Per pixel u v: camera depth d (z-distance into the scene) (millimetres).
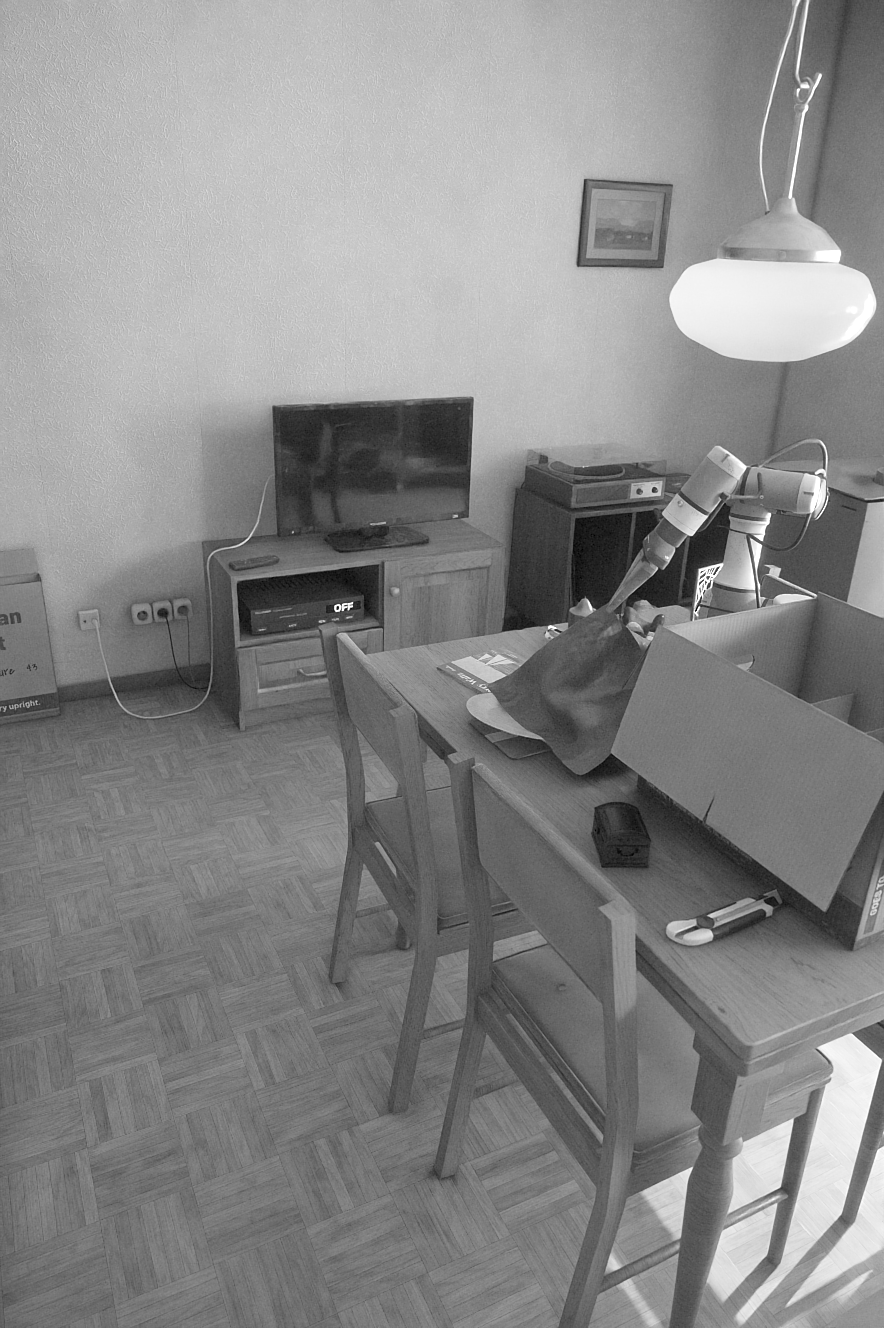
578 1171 1801
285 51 3007
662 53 3541
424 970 1785
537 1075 1479
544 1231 1691
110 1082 1953
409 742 1572
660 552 1584
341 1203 1727
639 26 3466
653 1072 1436
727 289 1357
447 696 1913
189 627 3589
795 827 1251
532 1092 1502
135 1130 1852
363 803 2060
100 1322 1528
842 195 3942
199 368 3254
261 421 3414
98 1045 2039
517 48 3310
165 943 2333
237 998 2175
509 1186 1768
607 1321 1554
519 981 1605
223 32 2916
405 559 3318
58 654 3414
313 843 2729
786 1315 1571
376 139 3223
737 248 1389
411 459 3400
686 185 3789
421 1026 1838
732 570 1853
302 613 3276
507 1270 1625
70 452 3178
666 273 3900
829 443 4191
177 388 3248
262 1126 1869
